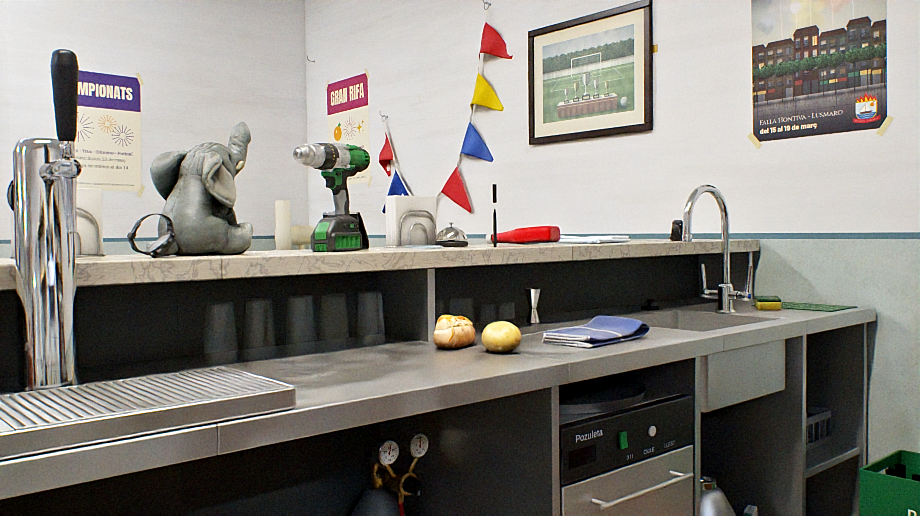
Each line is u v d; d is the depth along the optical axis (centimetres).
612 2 304.7
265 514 168.4
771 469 217.0
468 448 163.3
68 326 113.8
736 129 267.5
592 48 311.4
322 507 177.5
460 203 372.1
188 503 157.3
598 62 309.4
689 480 175.4
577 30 316.8
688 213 209.5
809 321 206.0
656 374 184.0
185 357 154.7
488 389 131.3
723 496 203.6
